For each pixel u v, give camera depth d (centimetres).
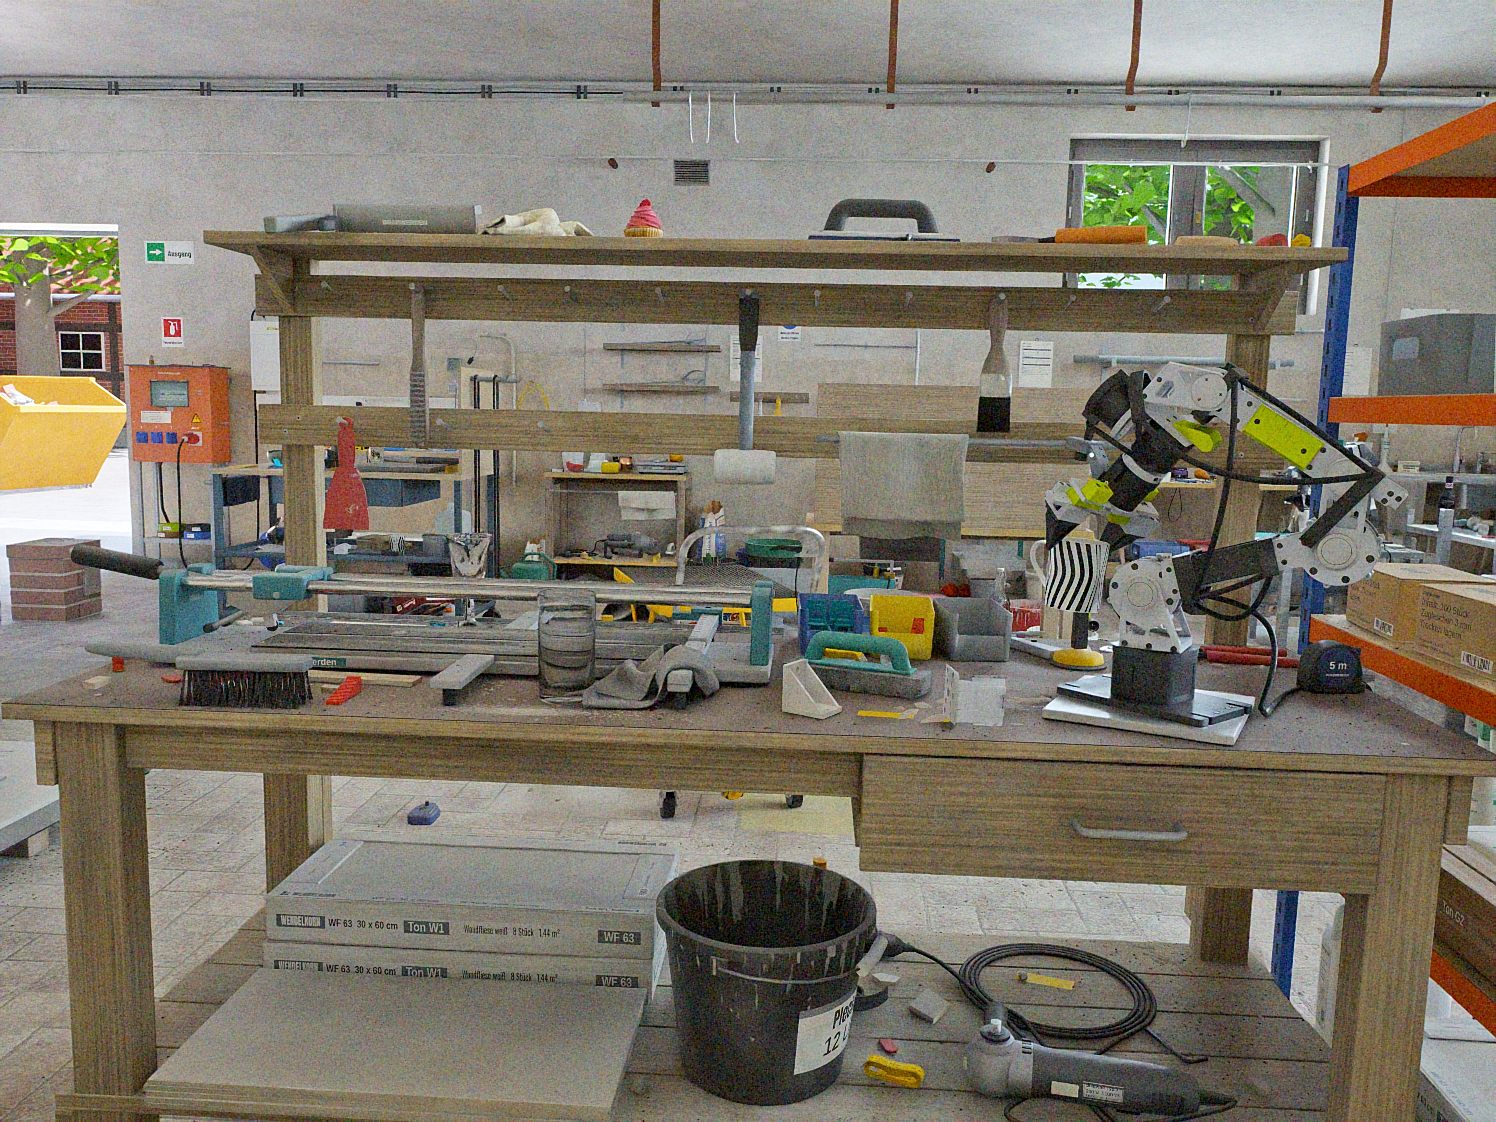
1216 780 136.2
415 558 549.0
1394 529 684.9
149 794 346.2
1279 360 721.3
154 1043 156.6
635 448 198.2
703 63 702.7
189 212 773.9
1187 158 746.9
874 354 759.3
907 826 139.1
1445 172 189.2
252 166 767.6
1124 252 175.5
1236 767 136.9
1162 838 133.3
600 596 163.8
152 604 659.0
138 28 661.2
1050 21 613.7
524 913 176.7
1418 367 175.8
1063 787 137.4
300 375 202.0
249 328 781.3
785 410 767.0
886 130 741.2
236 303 779.7
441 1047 157.8
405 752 145.7
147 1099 149.3
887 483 187.8
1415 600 176.8
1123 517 151.2
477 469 569.4
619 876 191.1
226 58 715.8
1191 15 599.8
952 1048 167.8
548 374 773.2
